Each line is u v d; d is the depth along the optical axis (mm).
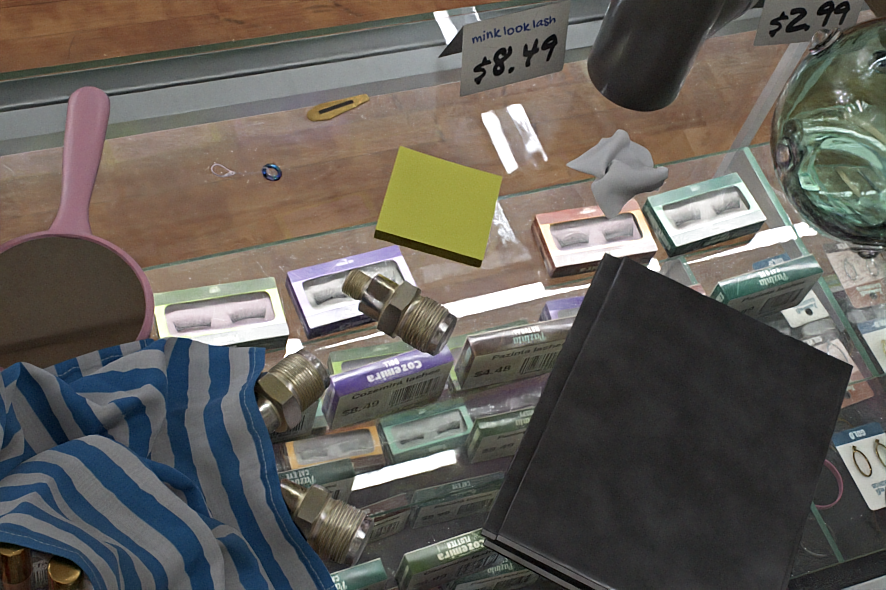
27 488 753
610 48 1057
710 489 890
